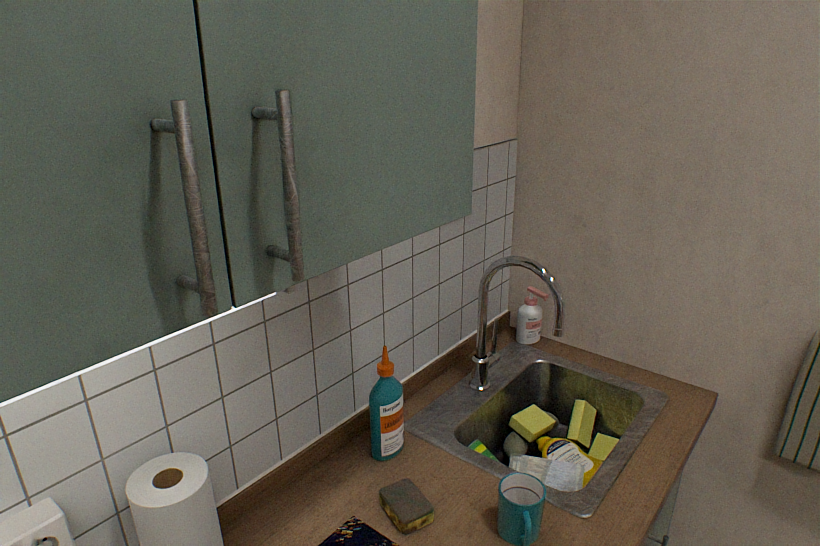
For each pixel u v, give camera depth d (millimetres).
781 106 1114
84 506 783
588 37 1314
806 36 1053
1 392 384
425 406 1331
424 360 1393
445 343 1452
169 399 855
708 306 1323
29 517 705
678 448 1180
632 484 1086
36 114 363
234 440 975
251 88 486
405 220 696
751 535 1416
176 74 431
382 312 1218
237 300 527
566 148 1430
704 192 1255
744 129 1168
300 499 1059
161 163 439
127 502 836
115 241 425
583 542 959
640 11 1226
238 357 941
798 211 1149
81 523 785
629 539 963
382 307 1214
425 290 1326
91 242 411
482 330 1339
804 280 1179
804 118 1095
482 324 1333
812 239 1147
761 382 1295
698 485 1470
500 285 1616
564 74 1376
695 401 1335
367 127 608
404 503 1006
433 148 707
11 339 382
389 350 1270
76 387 738
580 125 1390
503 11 1328
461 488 1084
